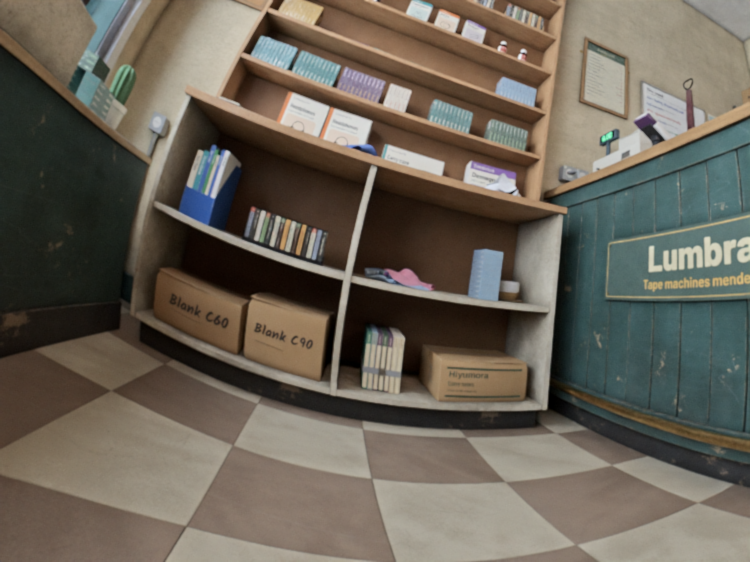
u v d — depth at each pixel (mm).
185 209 644
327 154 973
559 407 1129
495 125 1559
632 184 1201
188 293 547
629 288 1030
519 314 1289
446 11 1657
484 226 1469
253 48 1100
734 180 874
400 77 1493
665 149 1100
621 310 1036
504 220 1507
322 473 357
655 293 938
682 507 452
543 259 1279
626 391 878
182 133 691
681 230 949
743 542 289
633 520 415
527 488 533
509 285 1244
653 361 854
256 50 1070
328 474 363
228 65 1067
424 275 1251
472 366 943
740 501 439
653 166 1144
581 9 2356
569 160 1854
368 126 1261
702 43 3070
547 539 341
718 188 908
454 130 1416
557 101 1958
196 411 295
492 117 1694
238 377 533
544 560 276
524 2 2019
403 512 335
